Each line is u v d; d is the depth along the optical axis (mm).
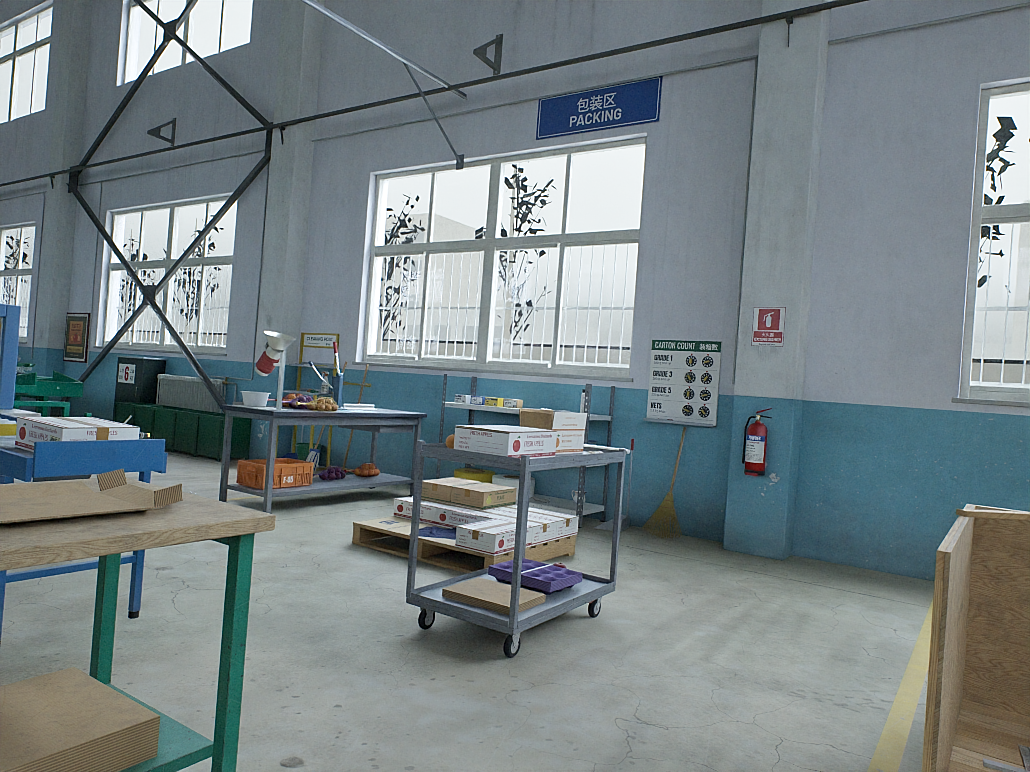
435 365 7827
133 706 1827
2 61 14518
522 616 3132
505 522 4653
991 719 2516
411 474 7061
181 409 9683
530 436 3224
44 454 2716
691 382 6086
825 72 5597
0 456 2801
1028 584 2584
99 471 2886
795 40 5500
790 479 5412
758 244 5581
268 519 1814
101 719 1750
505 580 3690
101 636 2141
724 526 5629
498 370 7205
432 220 7988
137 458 3010
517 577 2962
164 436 9233
